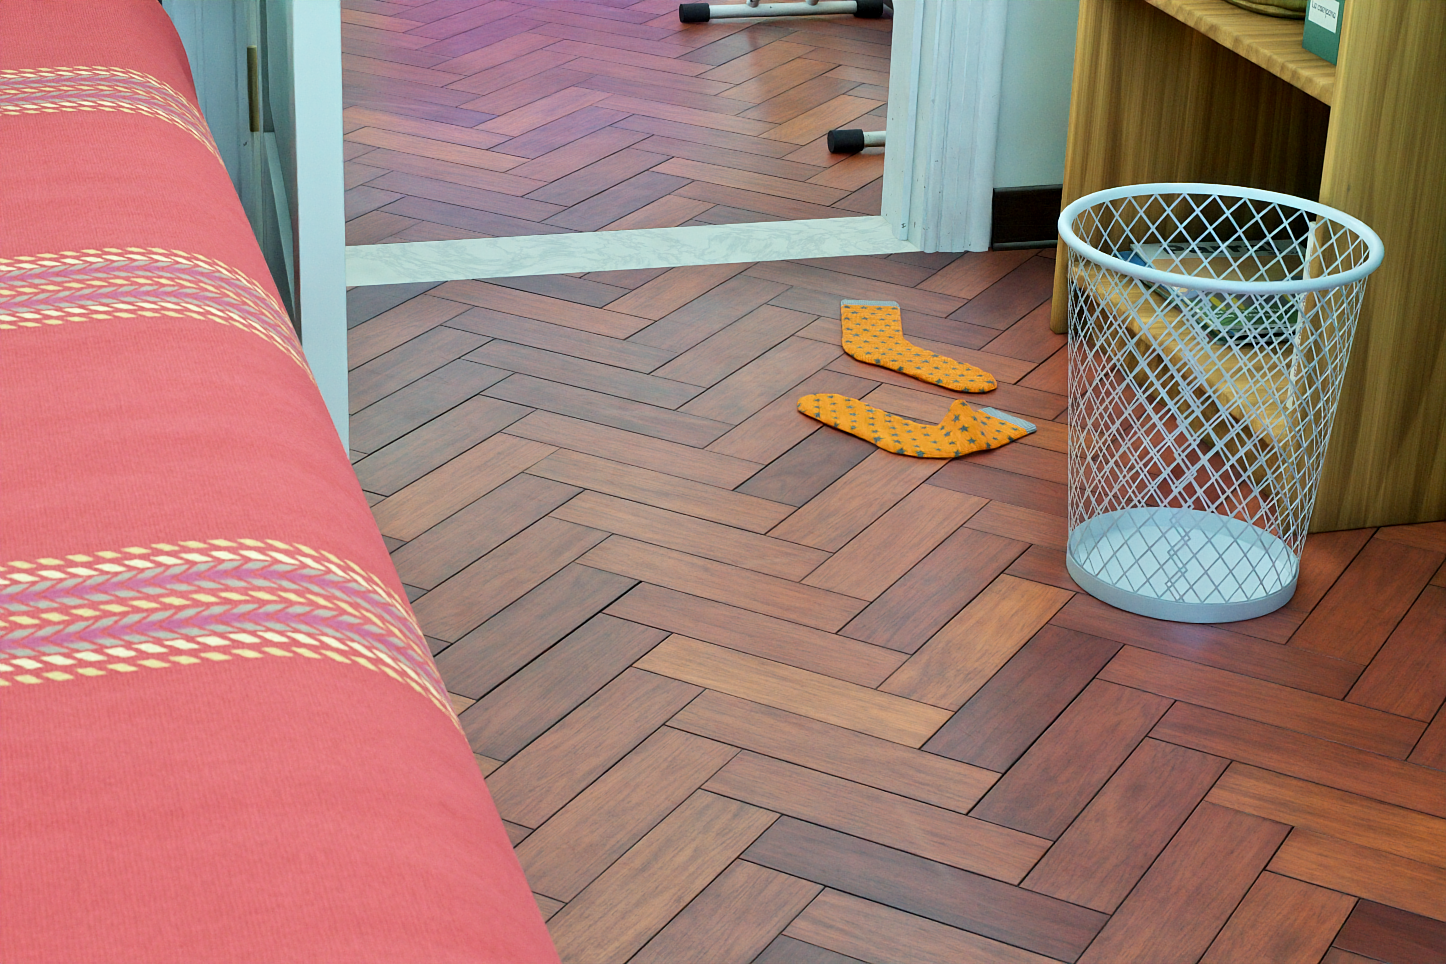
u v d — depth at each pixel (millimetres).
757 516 2701
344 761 1132
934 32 3361
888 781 2228
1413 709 2377
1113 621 2515
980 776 2241
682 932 2012
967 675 2405
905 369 3071
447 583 2536
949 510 2732
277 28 2701
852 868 2102
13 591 1264
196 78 3107
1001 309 3284
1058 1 3390
